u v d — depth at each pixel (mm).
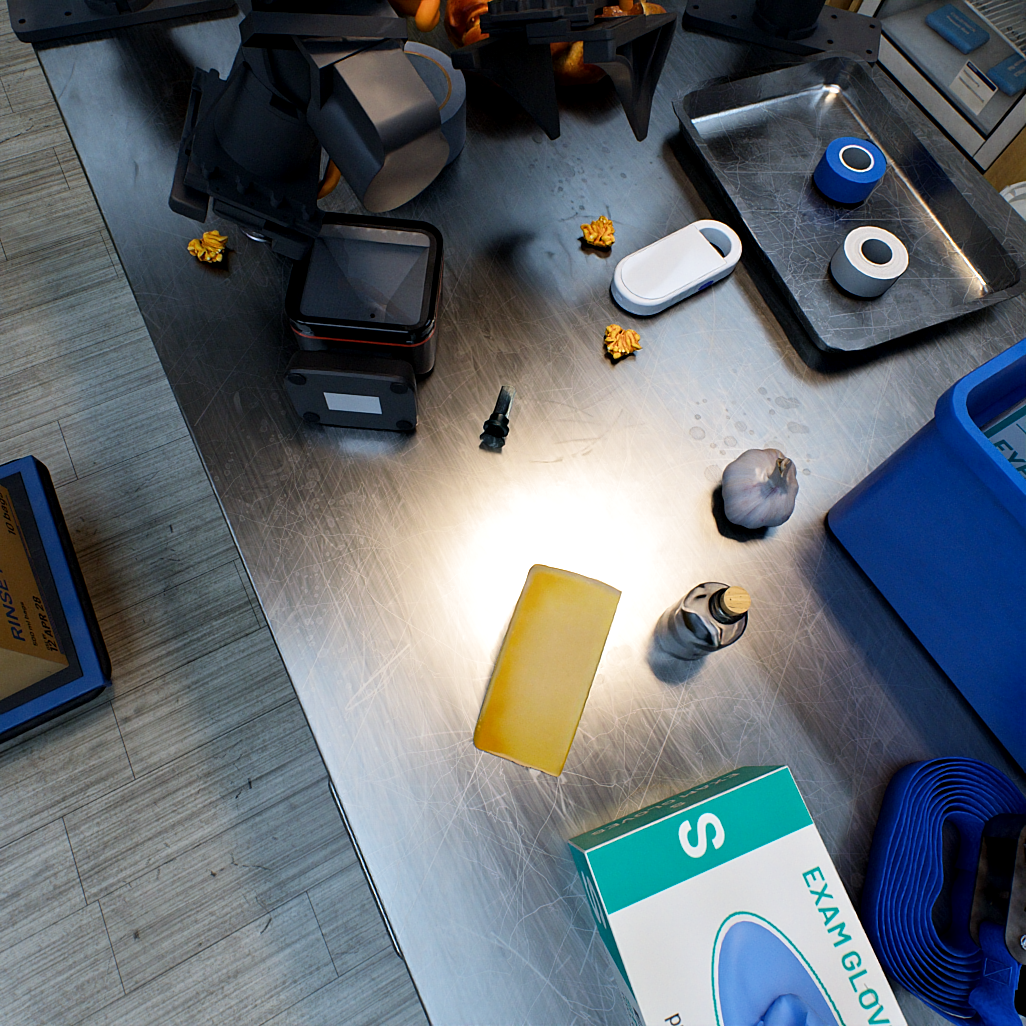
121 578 1357
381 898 406
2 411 1469
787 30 688
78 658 1148
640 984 343
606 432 528
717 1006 342
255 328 541
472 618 469
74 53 635
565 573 427
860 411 550
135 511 1408
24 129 1753
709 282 575
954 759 437
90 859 1180
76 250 1630
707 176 631
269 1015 1117
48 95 1799
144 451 1457
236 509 486
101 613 1330
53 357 1523
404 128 336
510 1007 390
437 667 456
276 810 1226
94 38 643
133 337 1555
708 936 352
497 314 561
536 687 432
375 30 327
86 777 1225
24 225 1646
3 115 1765
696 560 495
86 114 609
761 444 533
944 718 466
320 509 490
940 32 1739
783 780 382
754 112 664
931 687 473
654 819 376
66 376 1509
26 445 1444
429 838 419
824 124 665
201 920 1158
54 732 1248
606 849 364
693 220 611
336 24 319
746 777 396
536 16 423
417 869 412
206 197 418
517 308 564
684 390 546
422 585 475
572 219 602
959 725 465
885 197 635
